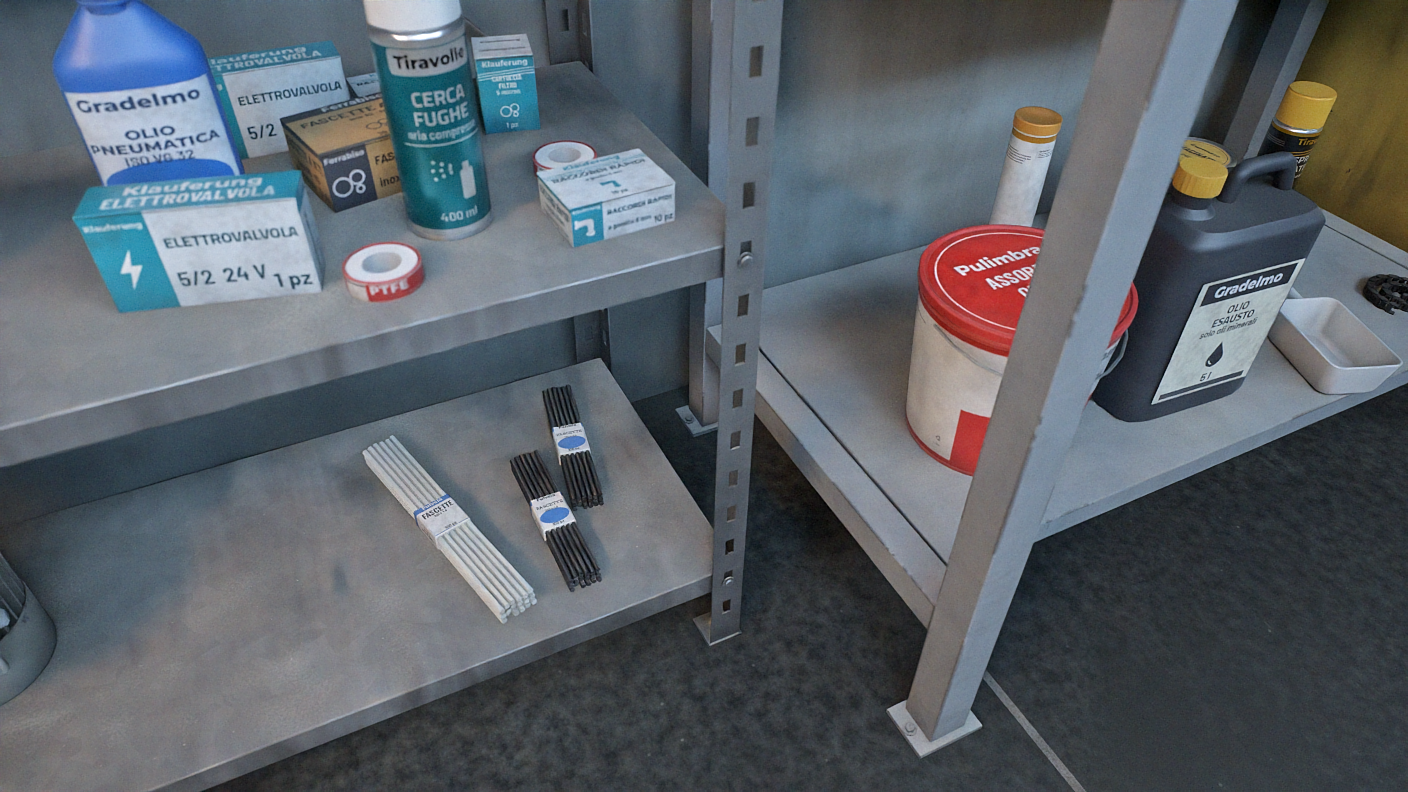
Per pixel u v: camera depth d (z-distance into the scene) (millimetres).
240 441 1122
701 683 1027
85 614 939
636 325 1290
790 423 1078
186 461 1106
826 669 1043
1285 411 1107
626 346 1305
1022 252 988
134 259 625
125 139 639
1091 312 621
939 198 1405
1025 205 1206
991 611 840
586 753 964
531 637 927
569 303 692
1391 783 953
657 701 1010
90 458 1049
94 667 894
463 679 907
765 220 722
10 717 854
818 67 1168
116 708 862
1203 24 501
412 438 1137
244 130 804
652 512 1053
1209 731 994
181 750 833
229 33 859
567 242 725
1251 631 1090
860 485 1006
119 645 913
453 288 676
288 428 1141
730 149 668
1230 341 1045
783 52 1133
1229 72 1531
